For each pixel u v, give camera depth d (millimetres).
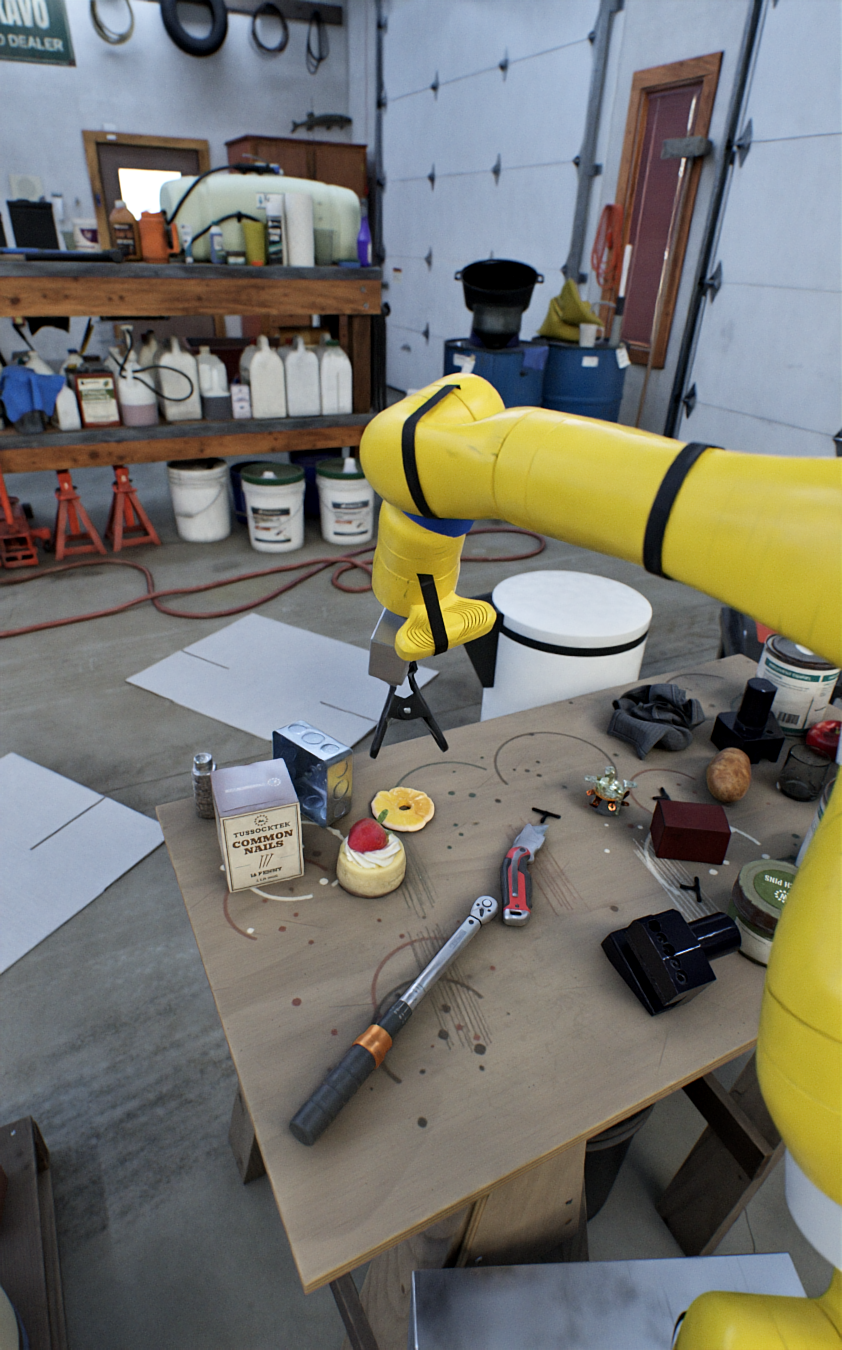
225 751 2274
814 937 330
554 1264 670
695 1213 1155
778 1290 658
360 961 748
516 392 4035
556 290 5171
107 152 6941
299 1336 1072
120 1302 1099
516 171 5301
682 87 4035
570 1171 724
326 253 3552
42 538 3536
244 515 3986
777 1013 341
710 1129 1130
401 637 617
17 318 7149
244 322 7971
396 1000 711
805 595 297
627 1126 1030
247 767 836
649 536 354
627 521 366
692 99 4013
